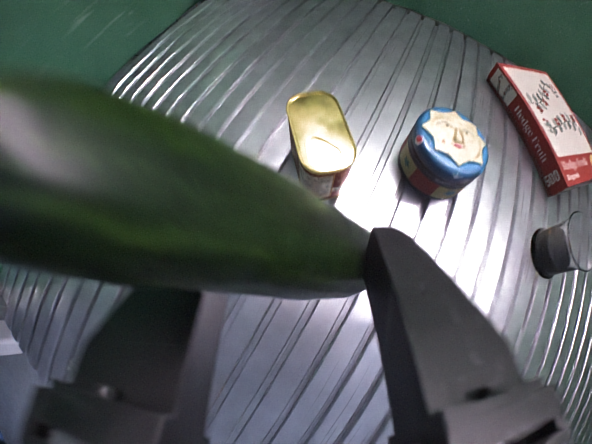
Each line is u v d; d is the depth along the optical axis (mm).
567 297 259
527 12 278
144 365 53
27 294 293
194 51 428
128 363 52
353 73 381
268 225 59
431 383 50
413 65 388
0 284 298
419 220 319
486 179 320
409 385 57
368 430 237
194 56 414
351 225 102
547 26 266
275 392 256
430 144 256
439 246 304
